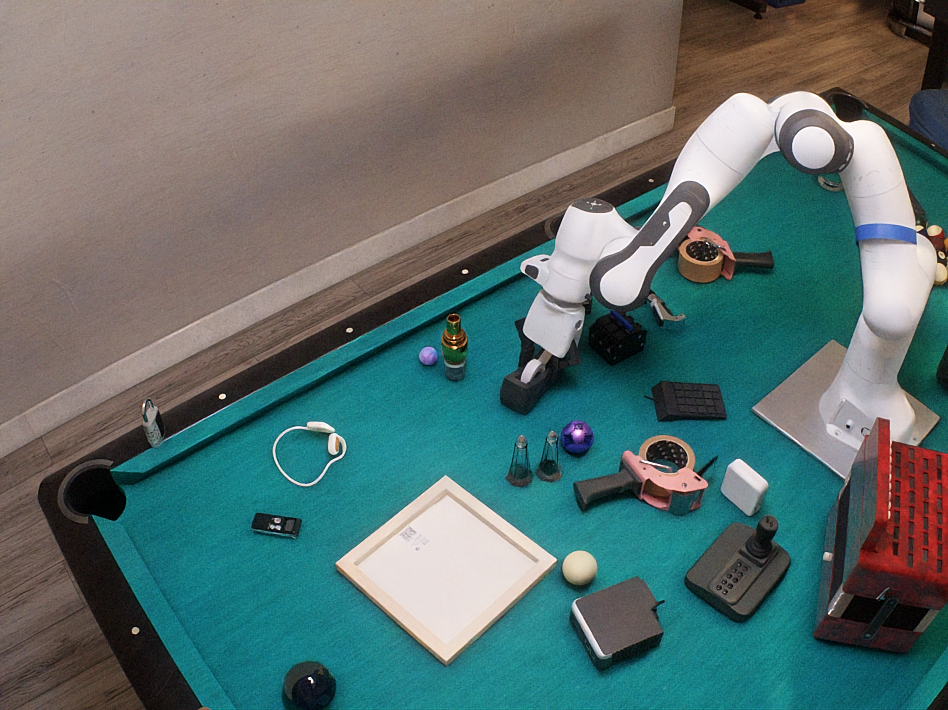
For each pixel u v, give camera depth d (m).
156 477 1.563
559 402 1.683
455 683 1.282
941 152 2.314
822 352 1.755
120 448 1.559
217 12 2.213
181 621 1.352
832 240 2.045
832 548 1.346
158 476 1.564
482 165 3.250
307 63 2.510
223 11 2.223
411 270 3.151
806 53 4.549
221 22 2.241
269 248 2.840
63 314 2.449
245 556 1.445
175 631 1.295
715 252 1.933
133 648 1.270
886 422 1.234
